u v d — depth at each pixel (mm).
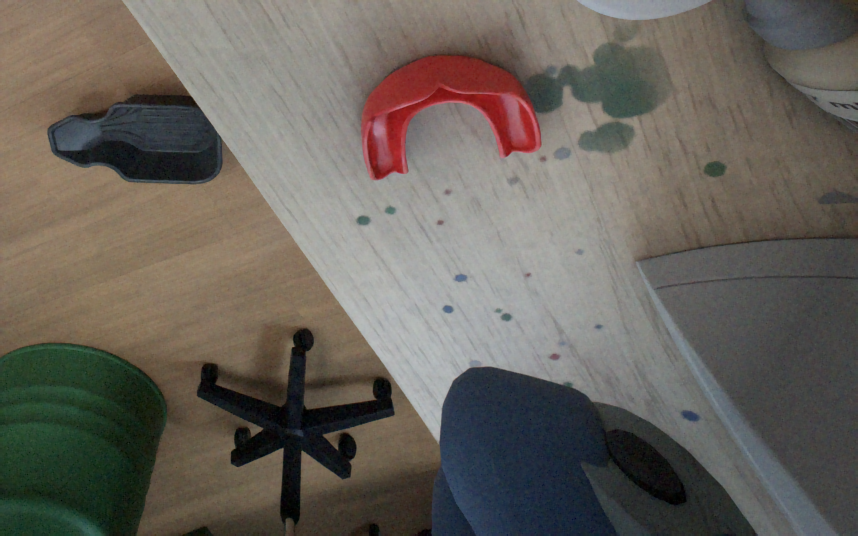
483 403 68
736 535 60
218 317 1624
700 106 208
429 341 276
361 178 233
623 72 203
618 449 64
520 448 64
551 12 195
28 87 1303
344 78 212
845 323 211
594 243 241
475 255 248
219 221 1456
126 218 1471
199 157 1343
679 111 209
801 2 169
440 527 74
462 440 67
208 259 1520
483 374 71
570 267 248
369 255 252
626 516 59
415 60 207
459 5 196
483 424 66
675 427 284
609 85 206
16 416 1569
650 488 61
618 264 245
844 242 226
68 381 1636
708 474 64
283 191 239
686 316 222
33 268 1579
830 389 202
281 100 218
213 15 203
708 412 277
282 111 221
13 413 1577
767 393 203
